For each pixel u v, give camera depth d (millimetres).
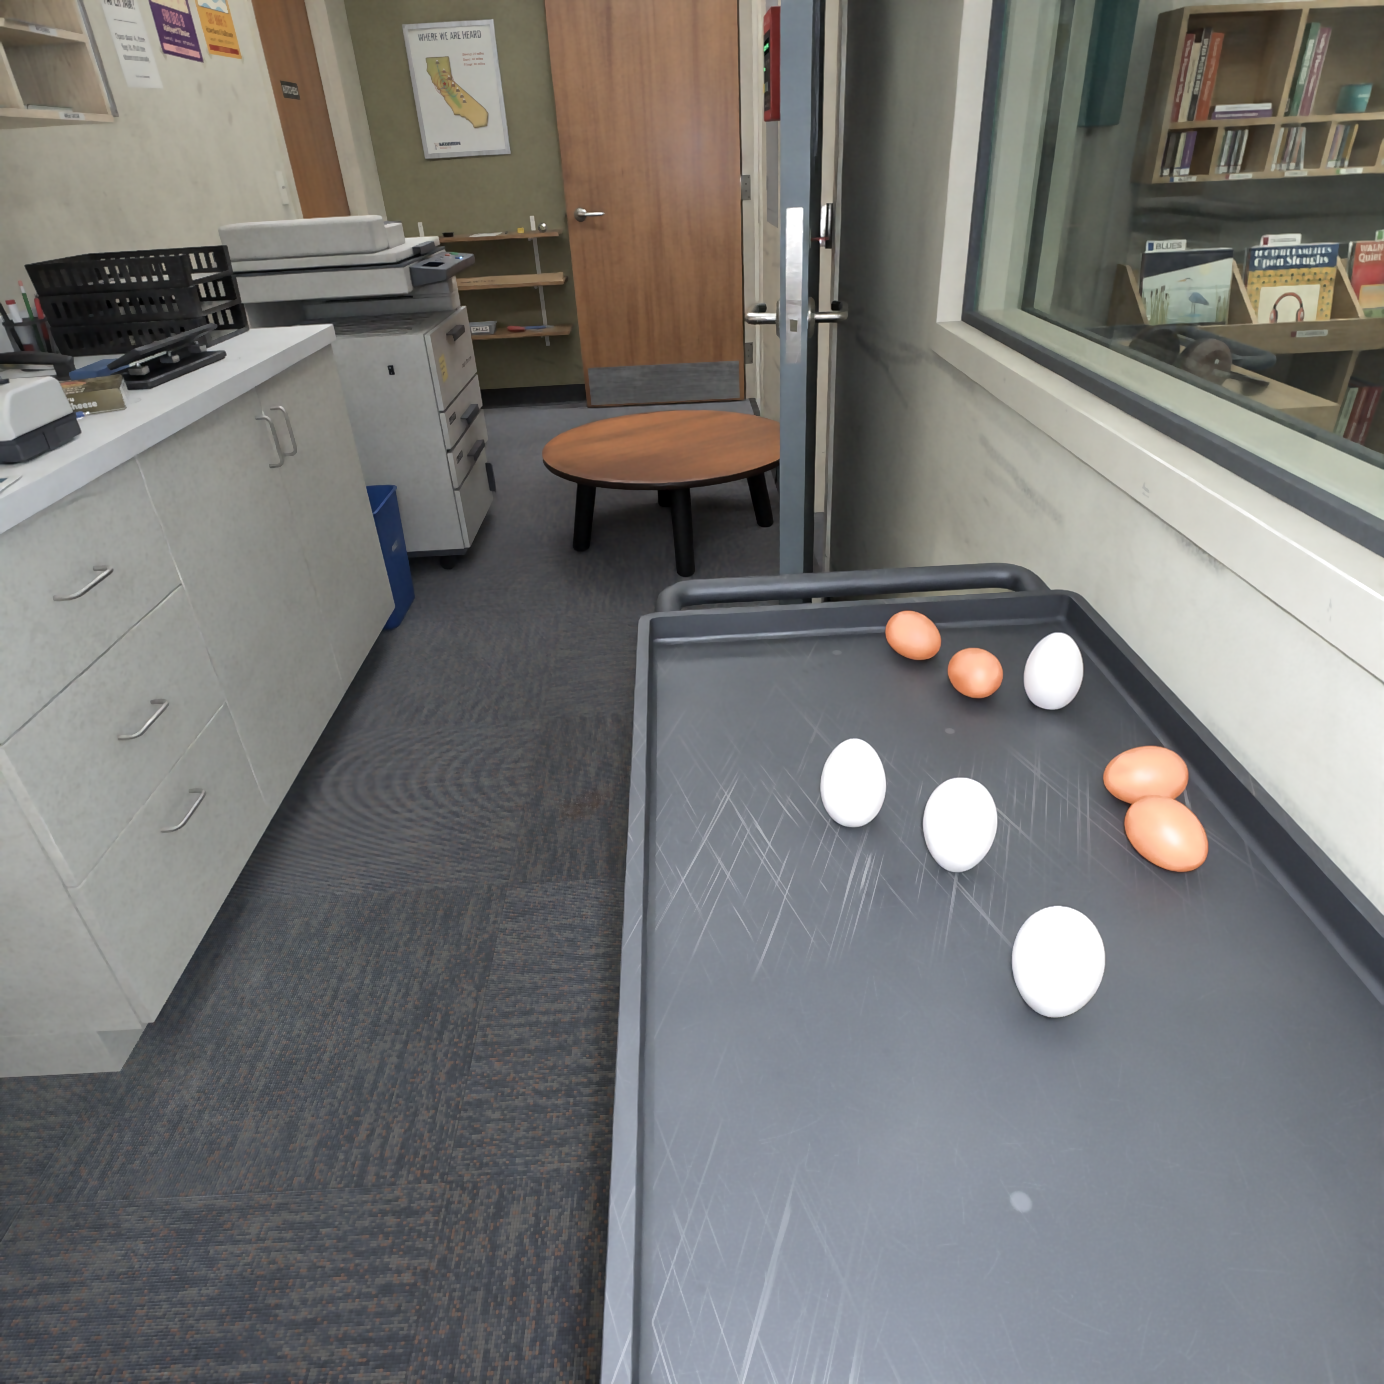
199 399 1605
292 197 3524
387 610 2601
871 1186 430
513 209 4724
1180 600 756
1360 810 562
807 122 1309
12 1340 1117
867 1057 490
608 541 3348
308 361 2135
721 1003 526
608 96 4343
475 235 4638
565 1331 1100
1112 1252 399
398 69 4391
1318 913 559
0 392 1228
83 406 1494
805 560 1818
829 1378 363
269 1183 1279
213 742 1618
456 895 1768
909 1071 482
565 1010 1517
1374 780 549
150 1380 1073
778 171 3214
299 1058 1459
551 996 1543
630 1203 398
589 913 1709
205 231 2851
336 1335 1107
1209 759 671
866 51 1765
